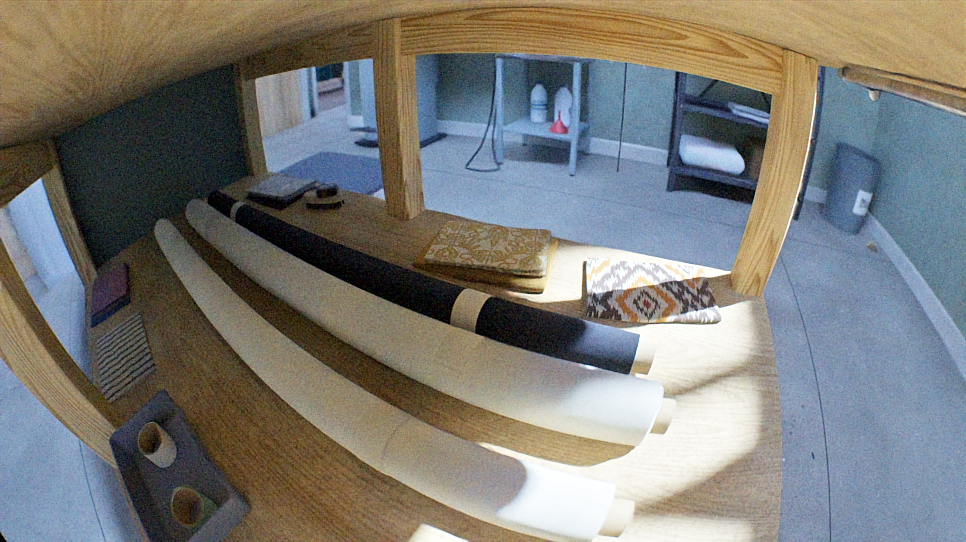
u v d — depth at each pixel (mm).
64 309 546
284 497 260
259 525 202
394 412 355
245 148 1233
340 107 4305
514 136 2625
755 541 174
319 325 534
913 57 93
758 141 1785
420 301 576
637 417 344
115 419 184
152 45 177
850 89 1344
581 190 1860
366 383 479
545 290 701
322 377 379
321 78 5916
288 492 270
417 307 578
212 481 227
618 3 442
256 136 1238
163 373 361
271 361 387
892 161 1108
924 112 709
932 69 83
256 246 631
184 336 466
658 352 534
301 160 2365
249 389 412
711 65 524
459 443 325
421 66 2337
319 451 348
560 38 624
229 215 855
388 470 298
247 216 809
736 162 1645
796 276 1098
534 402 384
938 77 85
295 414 396
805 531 240
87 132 484
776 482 243
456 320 550
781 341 814
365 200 1063
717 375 464
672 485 304
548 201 1742
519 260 731
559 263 782
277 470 296
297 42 896
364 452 308
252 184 1207
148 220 842
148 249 720
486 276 715
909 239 880
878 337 647
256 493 247
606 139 2368
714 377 461
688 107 1631
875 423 373
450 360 431
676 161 1775
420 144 2475
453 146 2530
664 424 345
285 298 560
